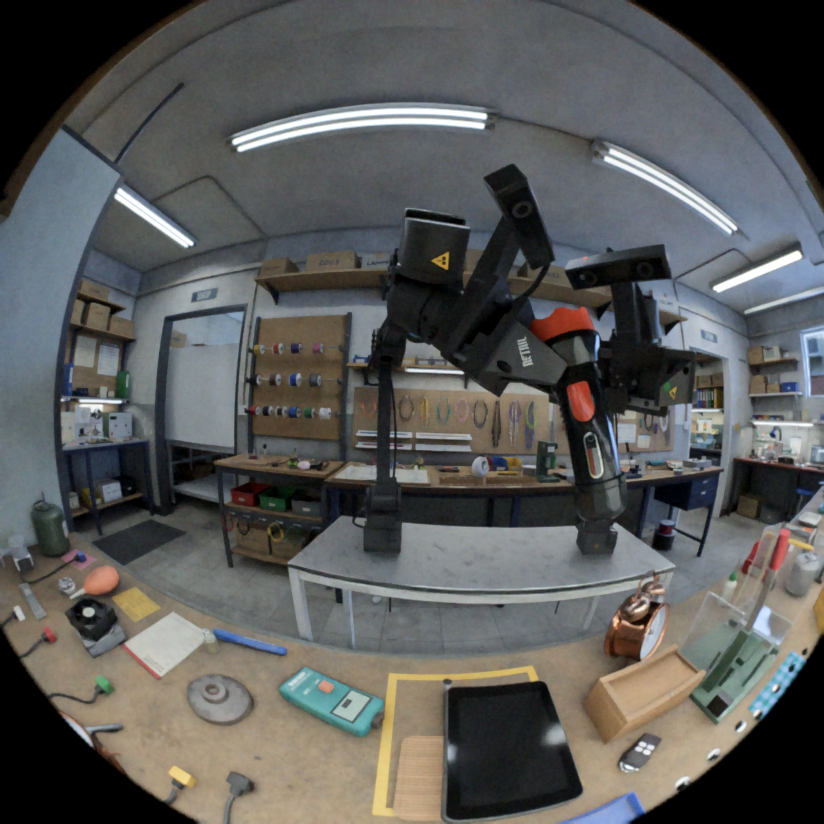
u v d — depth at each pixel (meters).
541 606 1.481
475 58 0.560
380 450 0.727
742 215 0.737
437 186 1.623
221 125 0.802
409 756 0.154
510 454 2.147
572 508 2.136
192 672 0.205
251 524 1.856
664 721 0.093
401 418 2.115
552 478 1.605
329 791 0.086
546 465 1.641
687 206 1.003
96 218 0.347
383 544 0.705
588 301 2.028
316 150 1.221
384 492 0.686
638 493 2.124
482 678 0.293
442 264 0.216
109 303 1.652
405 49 0.532
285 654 0.312
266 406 2.048
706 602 0.290
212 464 4.097
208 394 2.533
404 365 1.942
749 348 1.996
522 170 1.344
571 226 1.840
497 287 0.182
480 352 0.175
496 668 0.312
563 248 2.145
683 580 1.285
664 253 0.178
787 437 1.384
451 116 0.951
